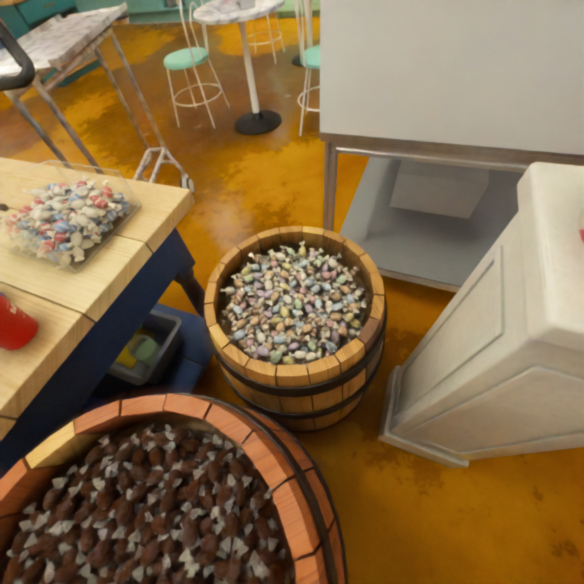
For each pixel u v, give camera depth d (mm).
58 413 521
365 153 791
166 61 2183
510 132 617
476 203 1172
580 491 868
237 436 336
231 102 2745
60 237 504
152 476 351
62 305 483
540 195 333
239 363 536
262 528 311
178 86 3142
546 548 808
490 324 401
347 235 1269
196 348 1071
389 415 930
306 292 654
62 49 1023
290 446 424
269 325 619
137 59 3880
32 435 486
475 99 594
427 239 1203
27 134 2877
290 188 1879
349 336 581
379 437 970
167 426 454
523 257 323
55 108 988
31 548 326
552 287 265
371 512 897
